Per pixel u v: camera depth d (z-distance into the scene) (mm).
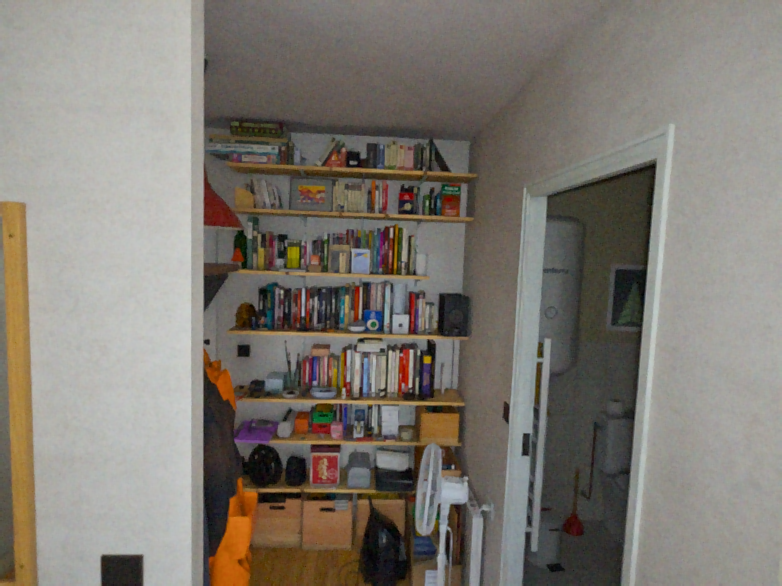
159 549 953
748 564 802
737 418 835
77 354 909
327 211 2848
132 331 911
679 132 1014
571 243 2636
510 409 2040
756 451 793
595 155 1356
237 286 3075
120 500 940
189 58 871
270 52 1787
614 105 1284
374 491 2938
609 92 1313
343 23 1538
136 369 918
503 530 2087
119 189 886
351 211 2836
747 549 805
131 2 858
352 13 1471
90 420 922
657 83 1096
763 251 792
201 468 1004
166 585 961
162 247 900
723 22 897
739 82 854
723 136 888
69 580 949
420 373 3088
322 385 2999
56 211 883
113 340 911
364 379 2946
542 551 2811
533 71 1877
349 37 1637
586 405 3276
